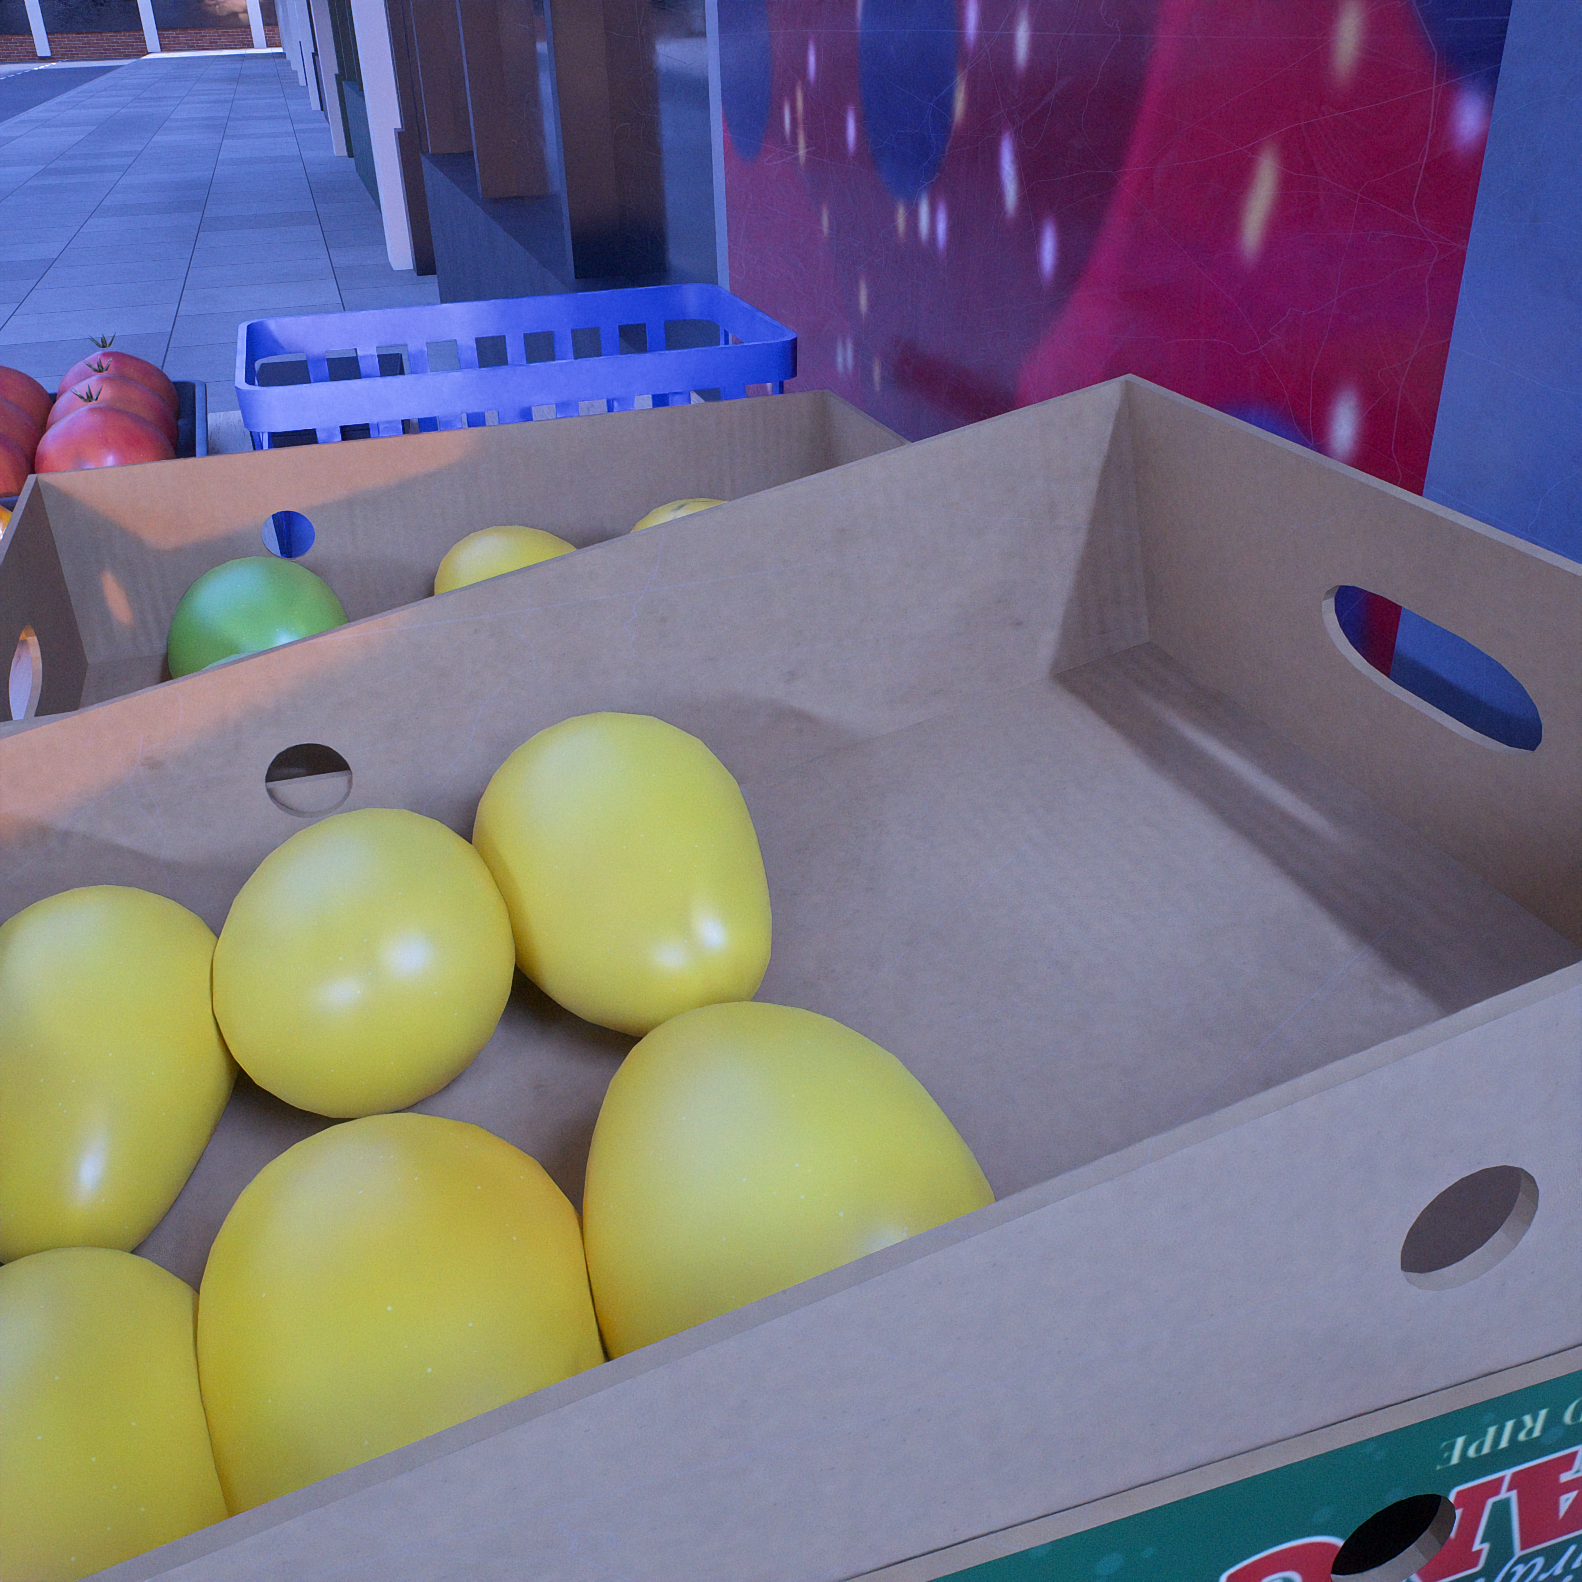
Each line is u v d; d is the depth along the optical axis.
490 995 0.368
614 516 0.794
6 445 0.921
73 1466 0.246
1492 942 0.365
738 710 0.492
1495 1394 0.253
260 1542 0.187
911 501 0.477
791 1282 0.244
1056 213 0.796
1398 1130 0.219
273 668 0.438
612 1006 0.374
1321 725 0.437
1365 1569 0.304
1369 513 0.379
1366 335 0.577
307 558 0.752
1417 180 0.537
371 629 0.442
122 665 0.738
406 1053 0.357
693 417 0.784
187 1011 0.377
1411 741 0.396
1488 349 0.454
